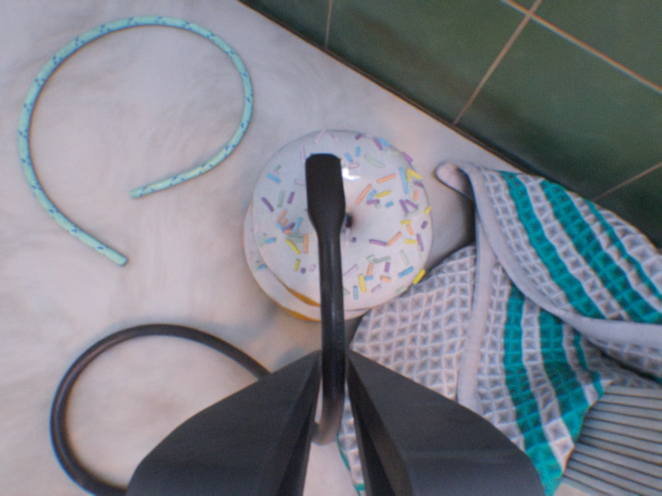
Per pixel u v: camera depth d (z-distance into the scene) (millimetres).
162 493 65
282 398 97
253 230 232
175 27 317
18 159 284
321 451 259
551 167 303
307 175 141
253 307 275
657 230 299
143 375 260
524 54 240
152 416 256
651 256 234
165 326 261
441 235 298
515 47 239
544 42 227
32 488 242
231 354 254
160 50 311
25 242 272
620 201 295
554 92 250
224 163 296
